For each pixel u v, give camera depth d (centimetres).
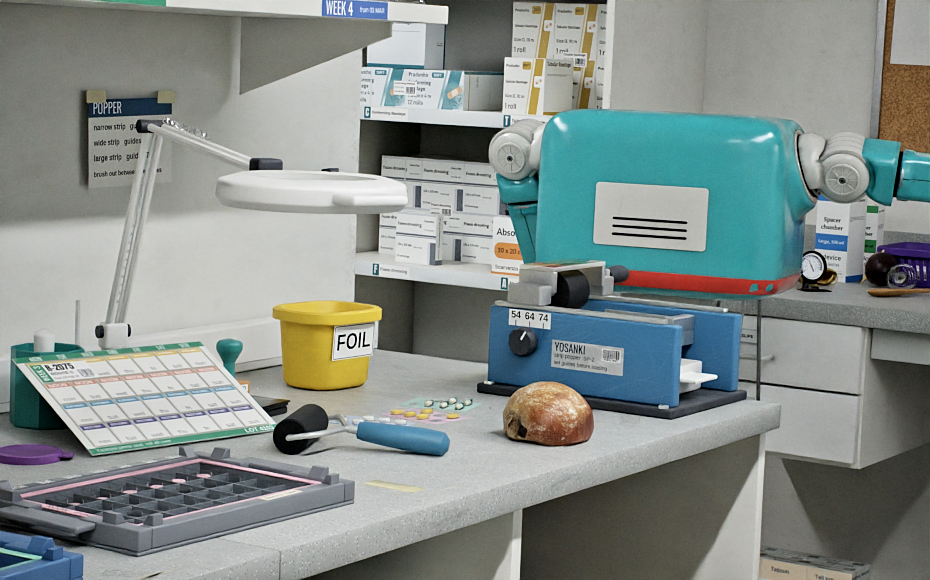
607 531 273.6
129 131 250.5
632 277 340.7
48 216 242.0
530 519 279.9
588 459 219.4
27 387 223.7
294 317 254.1
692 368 258.7
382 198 187.1
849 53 432.1
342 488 191.6
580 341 252.4
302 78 280.3
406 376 270.1
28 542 165.9
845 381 374.0
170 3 211.9
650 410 246.4
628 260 340.7
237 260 272.2
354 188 189.9
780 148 332.6
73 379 219.9
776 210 333.3
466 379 269.5
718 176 334.1
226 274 270.5
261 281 276.9
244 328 267.5
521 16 447.2
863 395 374.5
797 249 346.0
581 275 264.2
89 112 244.4
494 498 203.4
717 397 255.8
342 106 288.6
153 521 172.0
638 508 270.8
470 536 213.7
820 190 340.3
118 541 171.6
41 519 173.8
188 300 264.6
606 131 340.7
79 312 239.9
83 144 245.7
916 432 399.3
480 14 478.7
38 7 237.6
